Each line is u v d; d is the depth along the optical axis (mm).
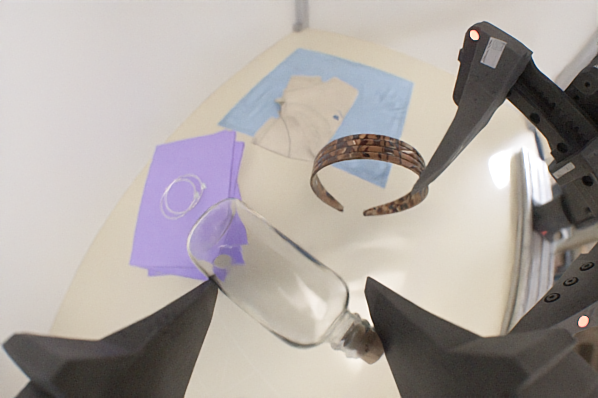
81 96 197
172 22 261
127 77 251
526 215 252
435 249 272
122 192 343
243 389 209
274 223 305
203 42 344
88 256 293
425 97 410
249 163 352
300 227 301
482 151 341
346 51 501
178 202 288
